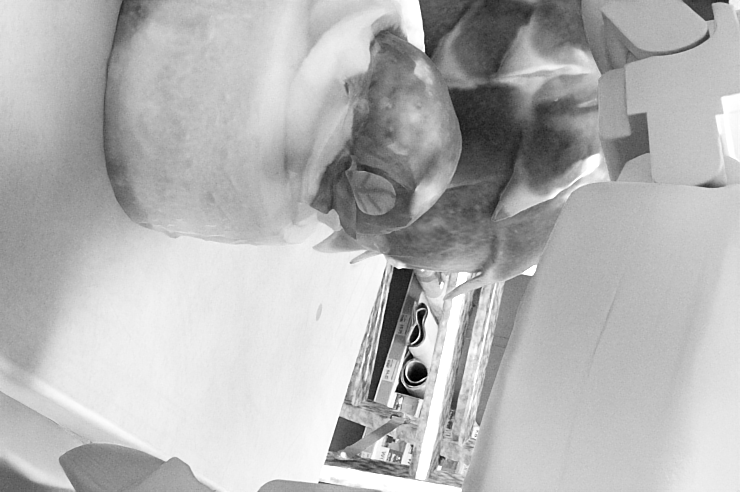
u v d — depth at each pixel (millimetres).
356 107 268
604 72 252
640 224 176
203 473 369
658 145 195
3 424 534
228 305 360
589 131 317
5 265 242
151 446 330
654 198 180
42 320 261
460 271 353
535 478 156
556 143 315
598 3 251
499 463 161
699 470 150
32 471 513
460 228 332
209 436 368
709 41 218
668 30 226
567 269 175
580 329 166
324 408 474
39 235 253
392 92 270
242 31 258
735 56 211
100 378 293
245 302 373
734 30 219
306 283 423
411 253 343
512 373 168
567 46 311
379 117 270
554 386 162
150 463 222
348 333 483
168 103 262
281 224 279
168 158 267
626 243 174
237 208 273
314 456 476
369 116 271
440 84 279
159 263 311
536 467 157
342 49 265
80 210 267
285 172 271
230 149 263
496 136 313
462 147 314
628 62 228
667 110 203
